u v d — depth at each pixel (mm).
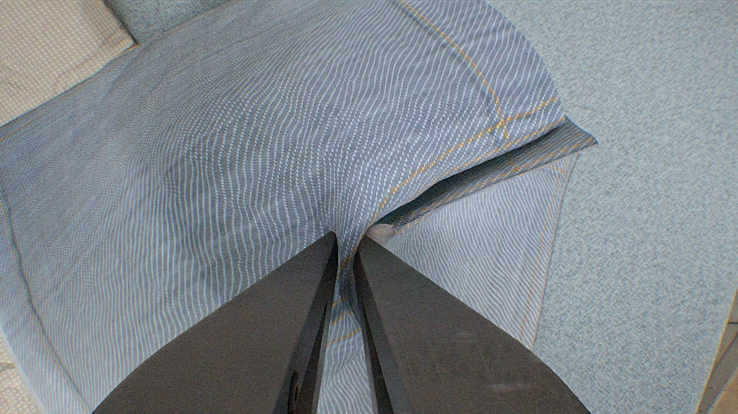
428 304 75
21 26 200
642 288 213
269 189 112
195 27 179
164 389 54
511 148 113
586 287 211
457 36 121
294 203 111
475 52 117
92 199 146
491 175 111
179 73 148
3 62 197
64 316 152
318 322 86
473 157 110
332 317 119
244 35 153
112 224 136
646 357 206
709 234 223
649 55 243
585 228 217
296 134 111
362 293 97
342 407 183
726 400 272
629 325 209
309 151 108
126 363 142
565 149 106
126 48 211
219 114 118
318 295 84
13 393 175
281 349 63
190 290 127
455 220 195
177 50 168
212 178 115
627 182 225
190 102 127
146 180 127
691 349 209
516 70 115
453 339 65
